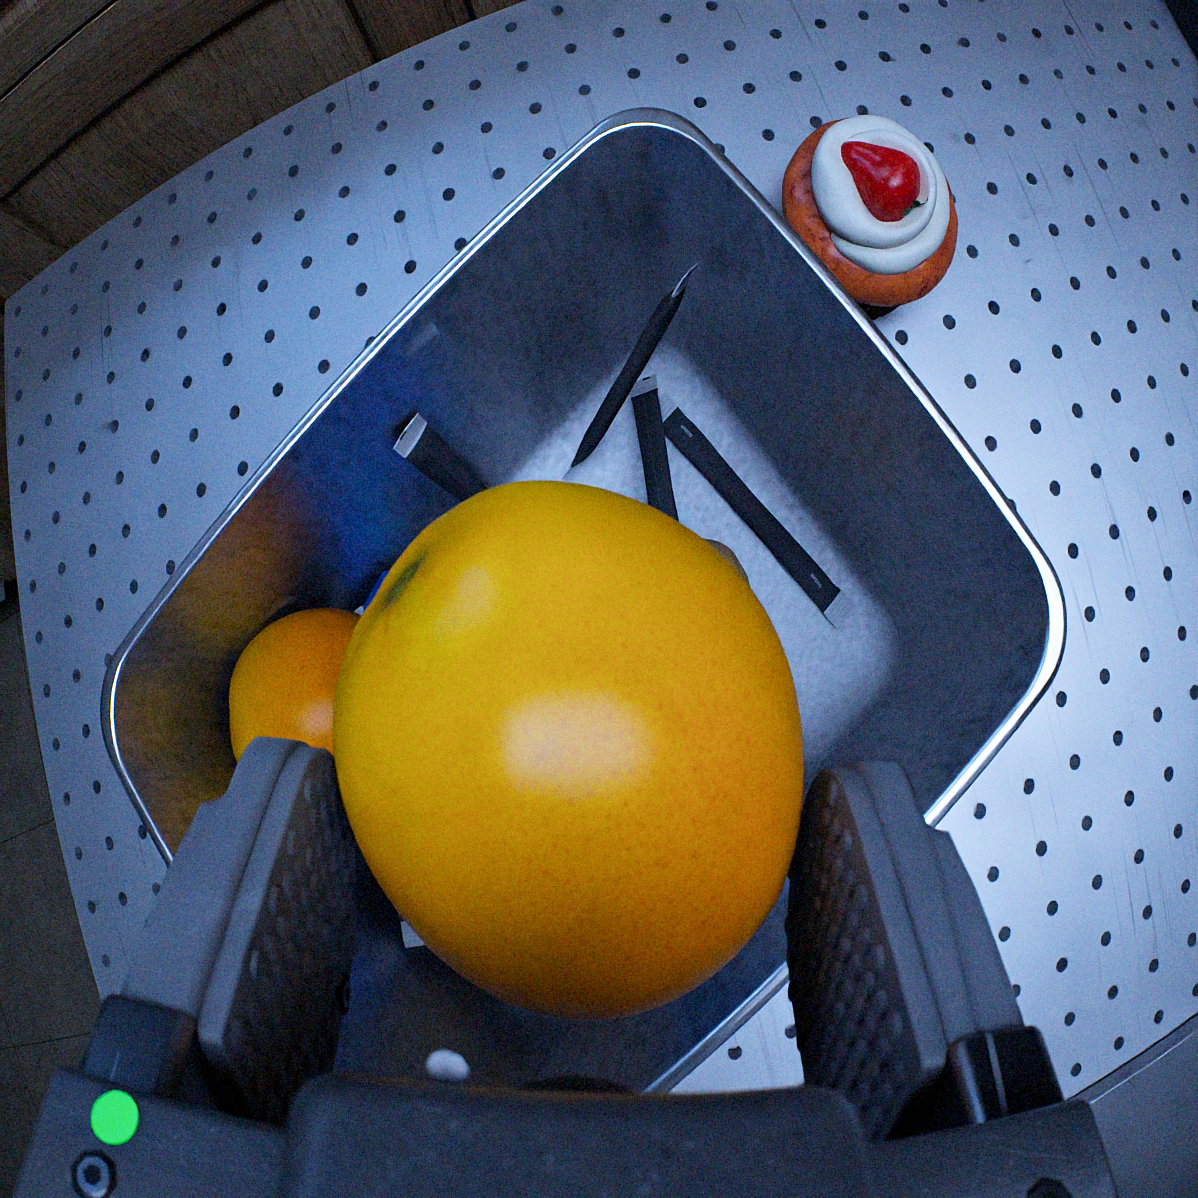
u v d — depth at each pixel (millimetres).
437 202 376
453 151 378
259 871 87
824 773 114
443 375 248
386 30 533
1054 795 329
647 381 352
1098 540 337
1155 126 350
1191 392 338
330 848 112
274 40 493
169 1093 62
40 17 354
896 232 291
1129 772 326
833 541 336
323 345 375
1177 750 324
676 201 244
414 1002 271
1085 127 354
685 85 372
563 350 300
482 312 238
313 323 376
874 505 272
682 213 248
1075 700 332
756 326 262
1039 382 345
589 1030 279
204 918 79
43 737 372
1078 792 328
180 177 394
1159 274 344
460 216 375
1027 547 194
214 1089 71
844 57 367
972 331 350
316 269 379
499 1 551
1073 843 326
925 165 288
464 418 280
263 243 384
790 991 120
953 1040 73
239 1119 56
